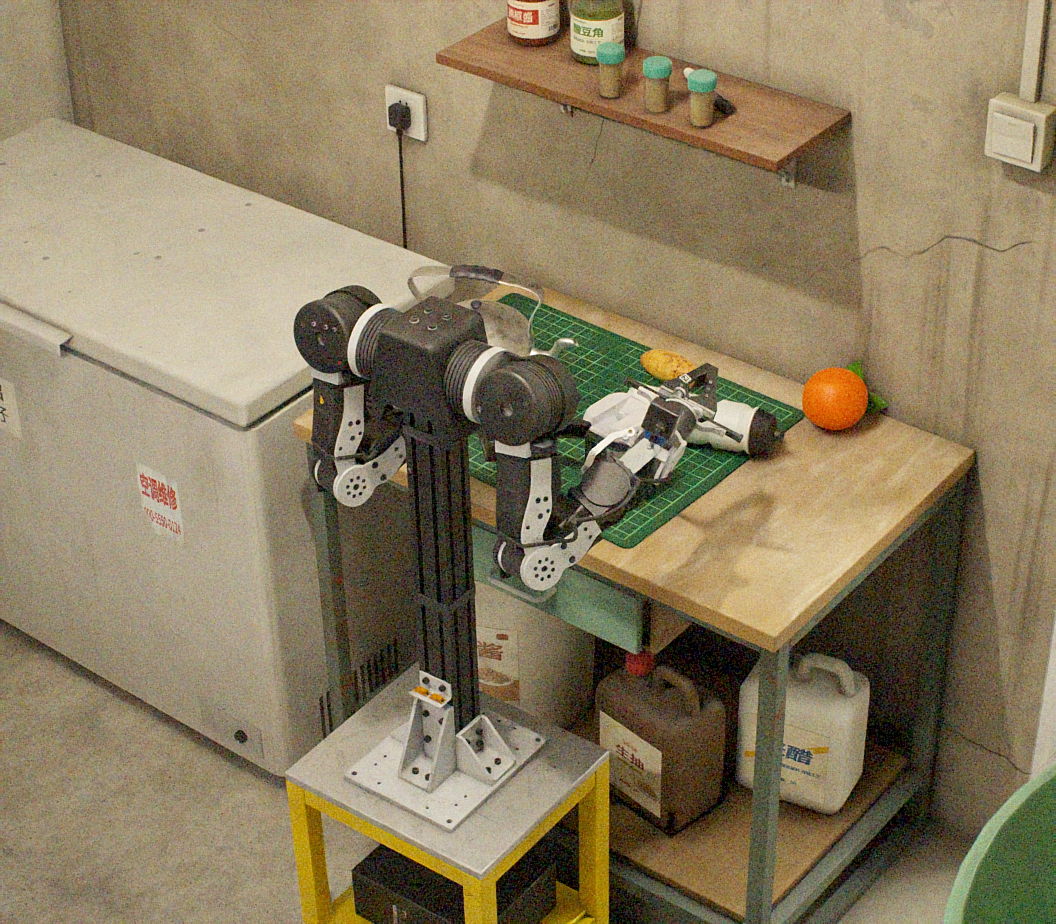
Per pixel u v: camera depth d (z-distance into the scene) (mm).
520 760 3351
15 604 4282
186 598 3877
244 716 3943
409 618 4094
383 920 3506
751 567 3210
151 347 3633
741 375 3622
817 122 3255
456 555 3130
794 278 3509
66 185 4102
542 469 2900
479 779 3314
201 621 3882
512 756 3336
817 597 3152
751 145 3198
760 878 3383
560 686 3794
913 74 3187
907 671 3759
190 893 3796
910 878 3794
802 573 3196
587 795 3411
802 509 3322
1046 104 3067
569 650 3760
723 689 3950
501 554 2972
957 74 3140
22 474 4032
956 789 3818
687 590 3170
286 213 3992
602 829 3455
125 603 4016
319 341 3032
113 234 3945
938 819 3881
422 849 3231
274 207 4011
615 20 3385
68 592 4129
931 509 3392
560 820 3689
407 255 3859
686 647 4082
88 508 3942
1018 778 3714
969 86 3137
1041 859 1117
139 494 3814
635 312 3761
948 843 3860
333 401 3054
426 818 3257
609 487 2967
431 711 3293
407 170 3945
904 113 3229
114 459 3812
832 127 3254
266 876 3828
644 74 3256
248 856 3868
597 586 3300
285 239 3915
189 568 3825
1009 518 3464
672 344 3702
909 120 3229
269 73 4051
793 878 3569
